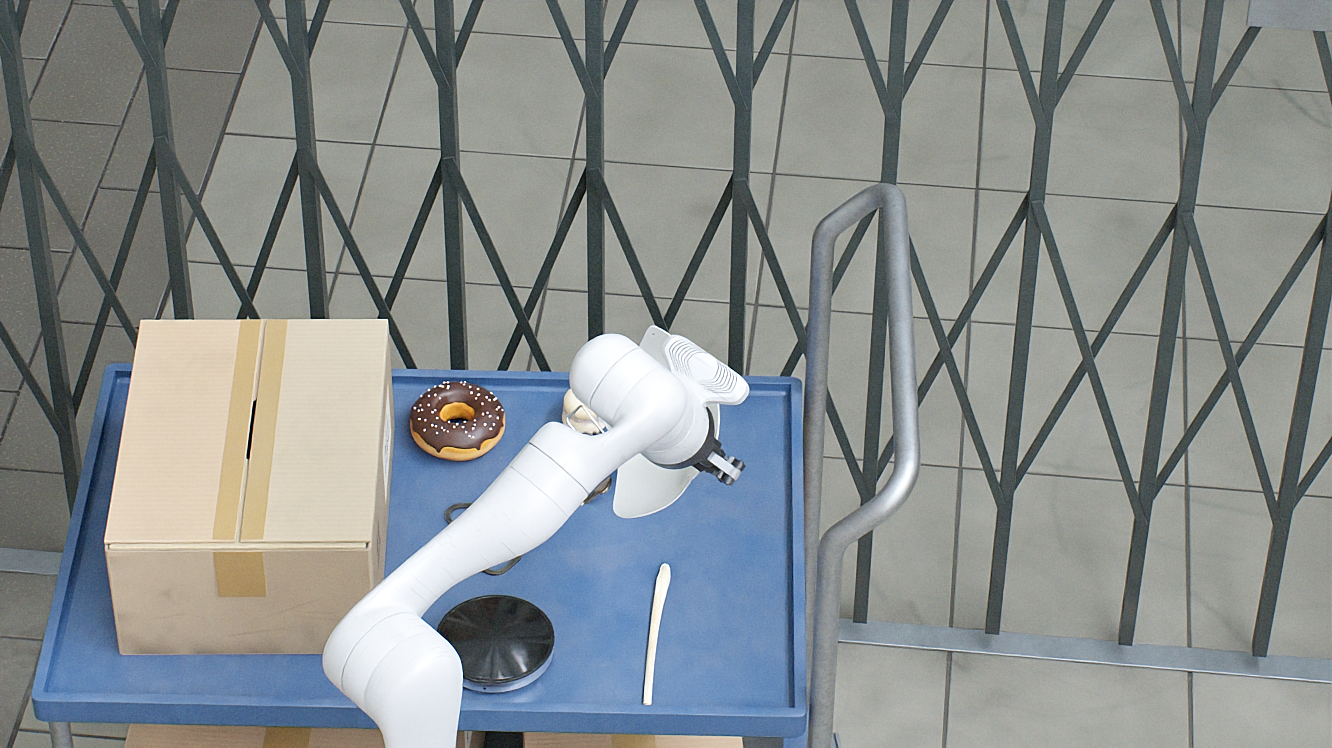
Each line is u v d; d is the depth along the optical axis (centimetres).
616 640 336.0
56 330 407.0
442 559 285.9
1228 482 449.0
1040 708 417.3
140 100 512.9
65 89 514.9
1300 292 479.6
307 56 376.8
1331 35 528.1
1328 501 446.4
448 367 465.9
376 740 351.7
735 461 310.2
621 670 332.8
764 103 513.4
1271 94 516.1
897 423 314.6
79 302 476.0
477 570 287.7
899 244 334.4
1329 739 413.6
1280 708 417.6
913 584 433.8
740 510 350.6
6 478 448.0
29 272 481.2
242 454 333.7
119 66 519.6
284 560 325.5
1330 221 374.2
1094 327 473.4
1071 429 456.9
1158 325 473.8
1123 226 490.9
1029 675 421.6
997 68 521.1
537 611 335.9
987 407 460.3
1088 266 483.8
